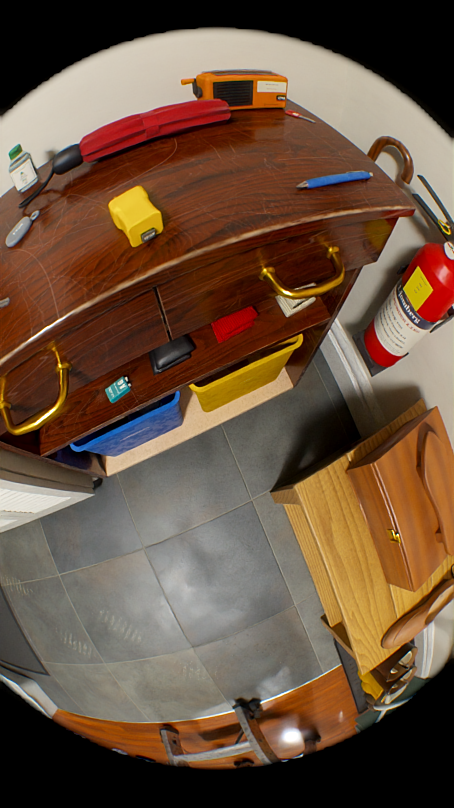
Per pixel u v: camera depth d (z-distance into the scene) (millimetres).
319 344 741
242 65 285
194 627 897
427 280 379
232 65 283
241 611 912
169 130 287
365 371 919
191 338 608
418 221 438
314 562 835
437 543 411
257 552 970
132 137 277
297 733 667
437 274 355
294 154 292
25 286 247
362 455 602
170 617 908
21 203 281
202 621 904
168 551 976
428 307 413
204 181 274
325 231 304
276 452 1057
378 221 313
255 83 277
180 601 926
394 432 612
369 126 384
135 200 232
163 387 584
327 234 311
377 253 392
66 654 829
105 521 1003
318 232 302
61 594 917
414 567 404
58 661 810
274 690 795
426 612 430
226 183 272
